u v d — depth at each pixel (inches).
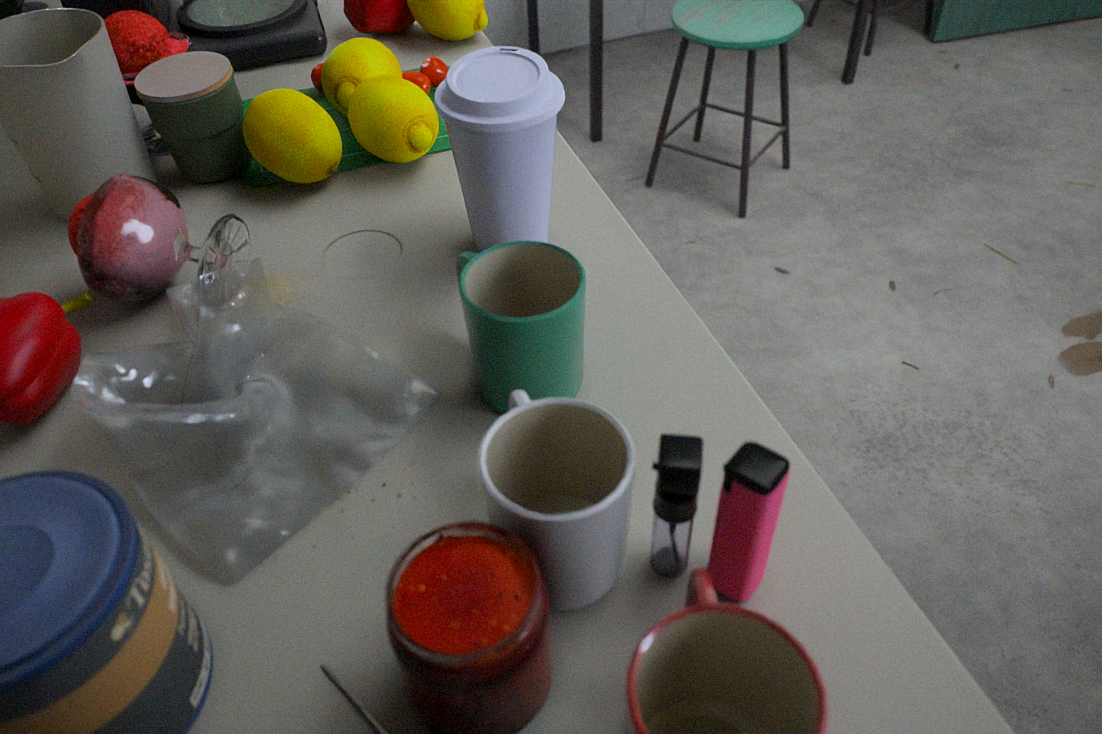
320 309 26.06
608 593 18.85
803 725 14.22
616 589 18.91
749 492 15.99
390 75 30.67
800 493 20.56
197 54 30.37
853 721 16.68
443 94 24.49
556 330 20.52
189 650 16.73
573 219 28.90
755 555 17.27
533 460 19.17
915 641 17.80
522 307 23.50
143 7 34.73
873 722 16.65
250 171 31.60
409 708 17.19
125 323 25.93
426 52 38.42
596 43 92.09
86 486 15.59
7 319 21.74
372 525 20.36
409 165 31.71
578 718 16.92
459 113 23.67
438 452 21.88
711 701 16.63
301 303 26.29
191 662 16.78
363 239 28.53
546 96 23.98
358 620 18.61
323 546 19.99
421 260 27.60
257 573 19.54
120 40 30.12
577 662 17.74
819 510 20.20
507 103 23.26
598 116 98.19
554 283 22.67
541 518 16.01
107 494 15.54
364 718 17.08
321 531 20.29
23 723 13.90
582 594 18.14
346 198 30.31
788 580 18.92
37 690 13.56
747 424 22.17
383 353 24.57
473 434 22.27
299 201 30.28
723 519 17.05
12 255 28.62
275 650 18.18
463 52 38.28
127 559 14.54
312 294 26.58
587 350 24.35
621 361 23.98
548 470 19.55
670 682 15.93
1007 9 114.07
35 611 13.89
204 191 30.97
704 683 16.27
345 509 20.72
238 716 17.20
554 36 116.25
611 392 23.15
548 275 22.59
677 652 15.25
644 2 117.66
